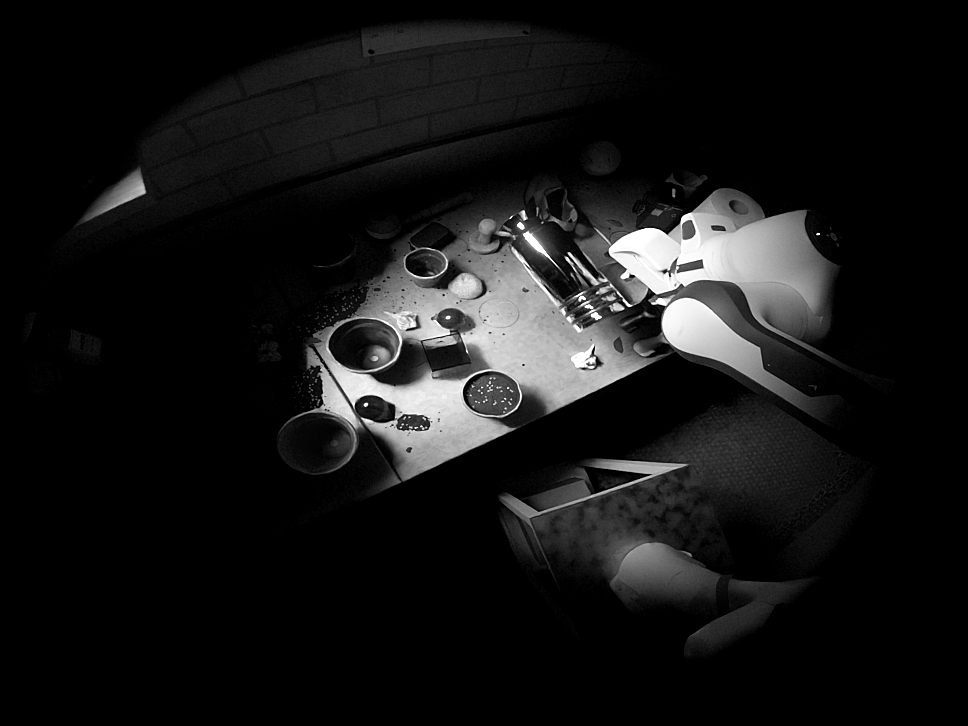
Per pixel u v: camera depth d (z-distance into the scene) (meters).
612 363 0.811
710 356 0.334
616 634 0.669
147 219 0.634
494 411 0.674
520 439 1.636
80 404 0.696
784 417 1.763
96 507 0.639
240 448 0.702
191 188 0.622
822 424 0.249
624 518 0.741
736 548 1.554
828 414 0.243
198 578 1.360
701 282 0.343
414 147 0.783
